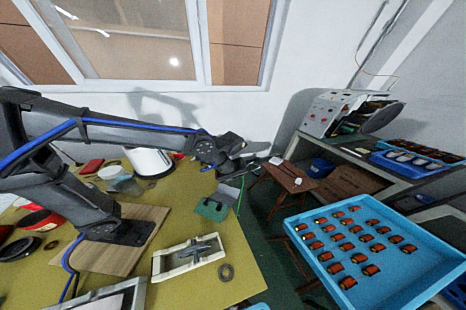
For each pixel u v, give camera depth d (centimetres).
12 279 29.6
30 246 33.2
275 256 89.5
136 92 93.8
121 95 90.5
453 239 91.0
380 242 57.1
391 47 111.6
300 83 123.1
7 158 13.2
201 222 42.0
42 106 13.8
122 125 18.3
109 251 33.6
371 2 92.4
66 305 23.9
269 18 92.4
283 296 73.4
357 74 131.2
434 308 45.1
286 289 75.9
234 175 38.3
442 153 82.3
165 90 100.4
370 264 49.7
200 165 66.5
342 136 114.6
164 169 58.6
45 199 19.9
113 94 88.8
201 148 26.7
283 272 82.4
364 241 56.4
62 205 21.8
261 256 89.3
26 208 41.9
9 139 12.9
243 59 225.7
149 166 53.4
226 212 41.4
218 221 37.9
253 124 143.3
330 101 93.9
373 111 100.9
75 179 23.3
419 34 105.6
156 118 108.7
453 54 98.9
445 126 109.1
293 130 170.0
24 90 15.3
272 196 133.7
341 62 119.4
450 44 99.0
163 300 27.5
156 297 27.8
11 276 30.0
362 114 92.2
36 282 29.3
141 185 54.9
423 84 113.9
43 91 81.9
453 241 91.2
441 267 48.8
